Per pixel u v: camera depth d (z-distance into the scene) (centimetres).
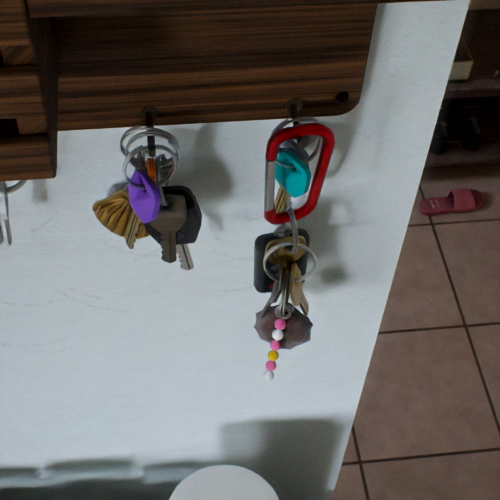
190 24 41.3
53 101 37.7
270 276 52.0
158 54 42.4
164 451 77.8
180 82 43.9
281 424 76.5
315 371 70.1
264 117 46.4
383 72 46.7
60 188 50.6
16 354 63.2
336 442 80.5
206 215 54.0
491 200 227.2
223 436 76.9
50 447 74.7
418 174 53.4
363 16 42.1
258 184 52.3
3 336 61.3
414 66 46.7
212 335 64.3
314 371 70.1
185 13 40.8
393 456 181.9
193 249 56.4
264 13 41.3
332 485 88.0
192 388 69.9
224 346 65.7
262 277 54.5
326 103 46.2
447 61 46.7
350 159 51.6
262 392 71.7
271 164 45.2
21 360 63.9
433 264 213.5
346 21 42.2
